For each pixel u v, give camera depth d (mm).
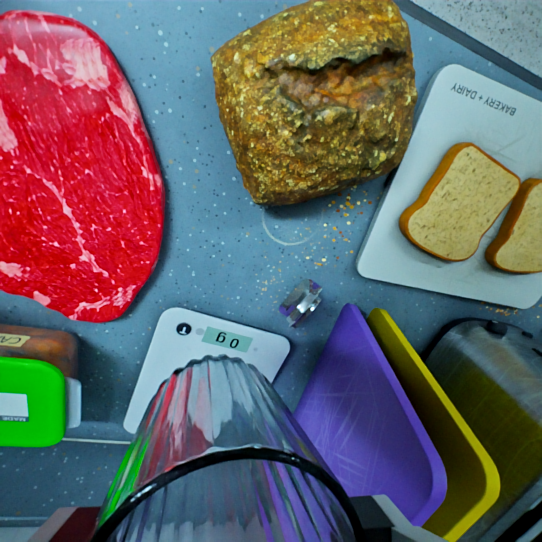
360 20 202
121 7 233
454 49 282
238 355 383
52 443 326
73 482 381
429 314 427
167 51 250
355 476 254
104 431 430
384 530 77
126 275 314
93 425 422
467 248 355
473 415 361
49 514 347
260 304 375
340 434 299
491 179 319
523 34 1098
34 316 336
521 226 353
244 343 376
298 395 459
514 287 414
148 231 297
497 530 333
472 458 201
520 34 1097
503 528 333
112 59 235
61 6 228
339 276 375
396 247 356
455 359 400
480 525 336
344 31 200
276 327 395
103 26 236
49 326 344
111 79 239
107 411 414
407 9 262
